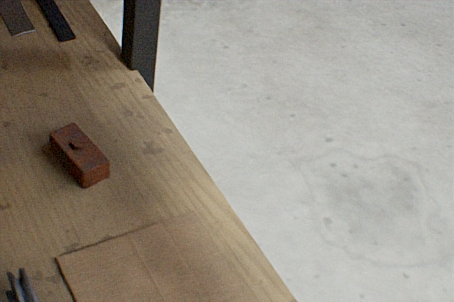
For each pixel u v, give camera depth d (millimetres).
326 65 1224
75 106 835
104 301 637
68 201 724
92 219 712
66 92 852
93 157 736
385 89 1198
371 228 953
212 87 1130
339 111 1133
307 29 1302
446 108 1186
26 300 532
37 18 961
